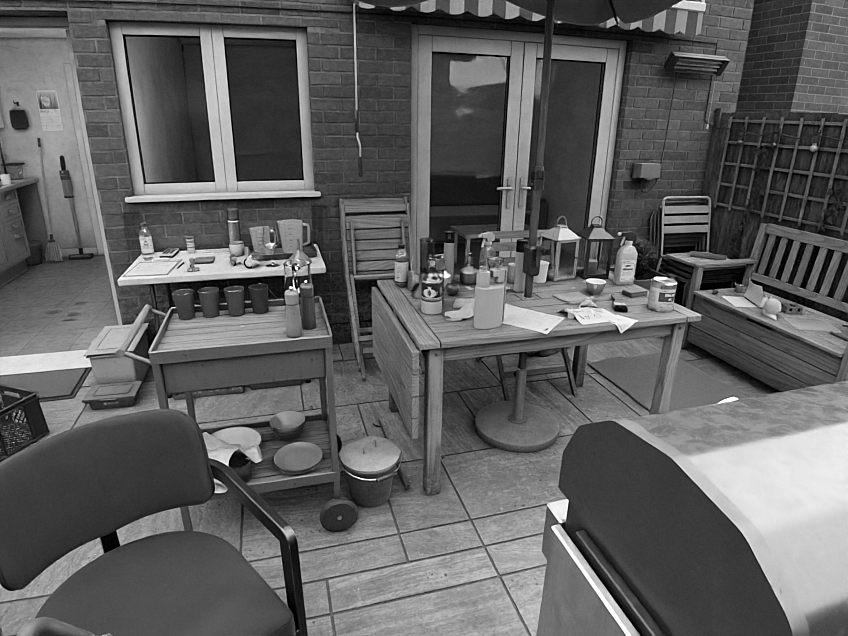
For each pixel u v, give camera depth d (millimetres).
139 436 1308
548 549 934
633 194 4084
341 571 1877
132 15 2804
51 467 1186
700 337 3640
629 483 740
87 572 1278
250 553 1944
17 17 2815
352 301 3352
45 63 5335
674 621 665
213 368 1743
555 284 2716
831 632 511
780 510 581
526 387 3220
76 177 5781
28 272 5396
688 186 4199
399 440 2667
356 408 2954
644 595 723
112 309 4384
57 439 1208
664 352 2421
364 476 2100
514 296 2517
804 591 521
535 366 3498
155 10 2829
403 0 2678
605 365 3506
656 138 3970
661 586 686
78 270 5487
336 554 1952
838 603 520
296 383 3187
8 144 5483
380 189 3520
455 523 2125
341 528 2053
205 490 1347
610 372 3409
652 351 3756
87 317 4198
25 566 1092
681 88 3887
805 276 3417
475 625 1679
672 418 769
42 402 2929
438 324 2158
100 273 5390
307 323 1910
